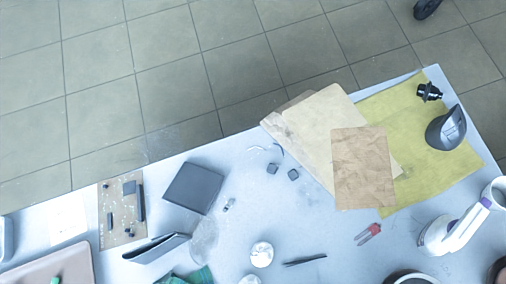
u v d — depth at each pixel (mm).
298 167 860
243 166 864
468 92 1761
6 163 1661
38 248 797
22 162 1661
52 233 809
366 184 835
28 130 1727
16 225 818
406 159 862
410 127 896
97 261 783
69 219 821
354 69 1829
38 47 1930
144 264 769
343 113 912
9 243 787
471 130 890
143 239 800
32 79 1845
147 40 1931
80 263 778
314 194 833
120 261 782
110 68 1862
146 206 830
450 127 837
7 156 1675
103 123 1734
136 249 714
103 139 1700
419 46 1878
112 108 1766
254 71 1836
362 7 1992
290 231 800
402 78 955
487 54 1849
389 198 822
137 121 1734
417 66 1828
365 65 1837
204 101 1771
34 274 771
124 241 797
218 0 2035
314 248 784
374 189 831
